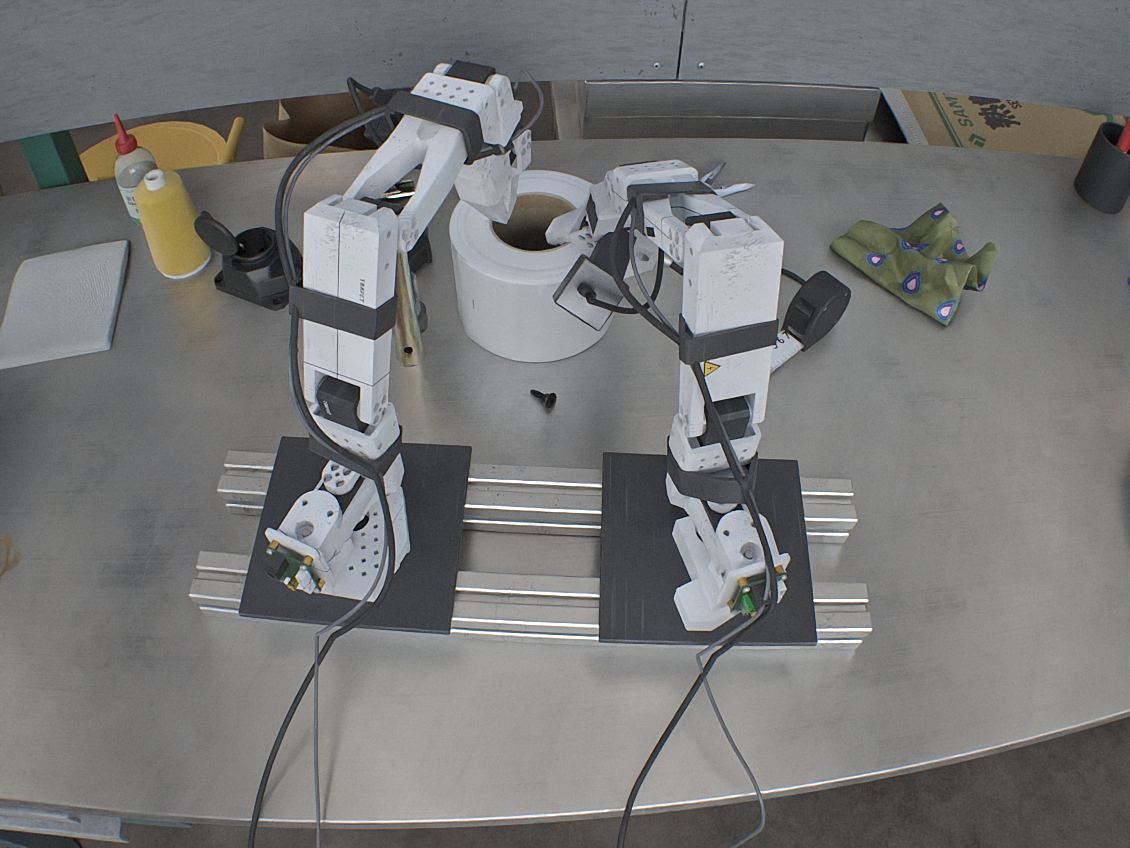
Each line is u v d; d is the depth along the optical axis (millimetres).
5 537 667
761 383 530
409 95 535
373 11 845
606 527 643
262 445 735
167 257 831
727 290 479
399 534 619
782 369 798
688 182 562
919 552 683
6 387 767
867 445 748
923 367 804
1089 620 640
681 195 555
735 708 606
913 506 710
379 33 868
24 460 716
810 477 727
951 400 780
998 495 717
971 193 976
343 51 881
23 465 713
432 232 899
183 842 1256
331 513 565
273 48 865
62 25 788
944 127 1253
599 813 562
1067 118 1212
